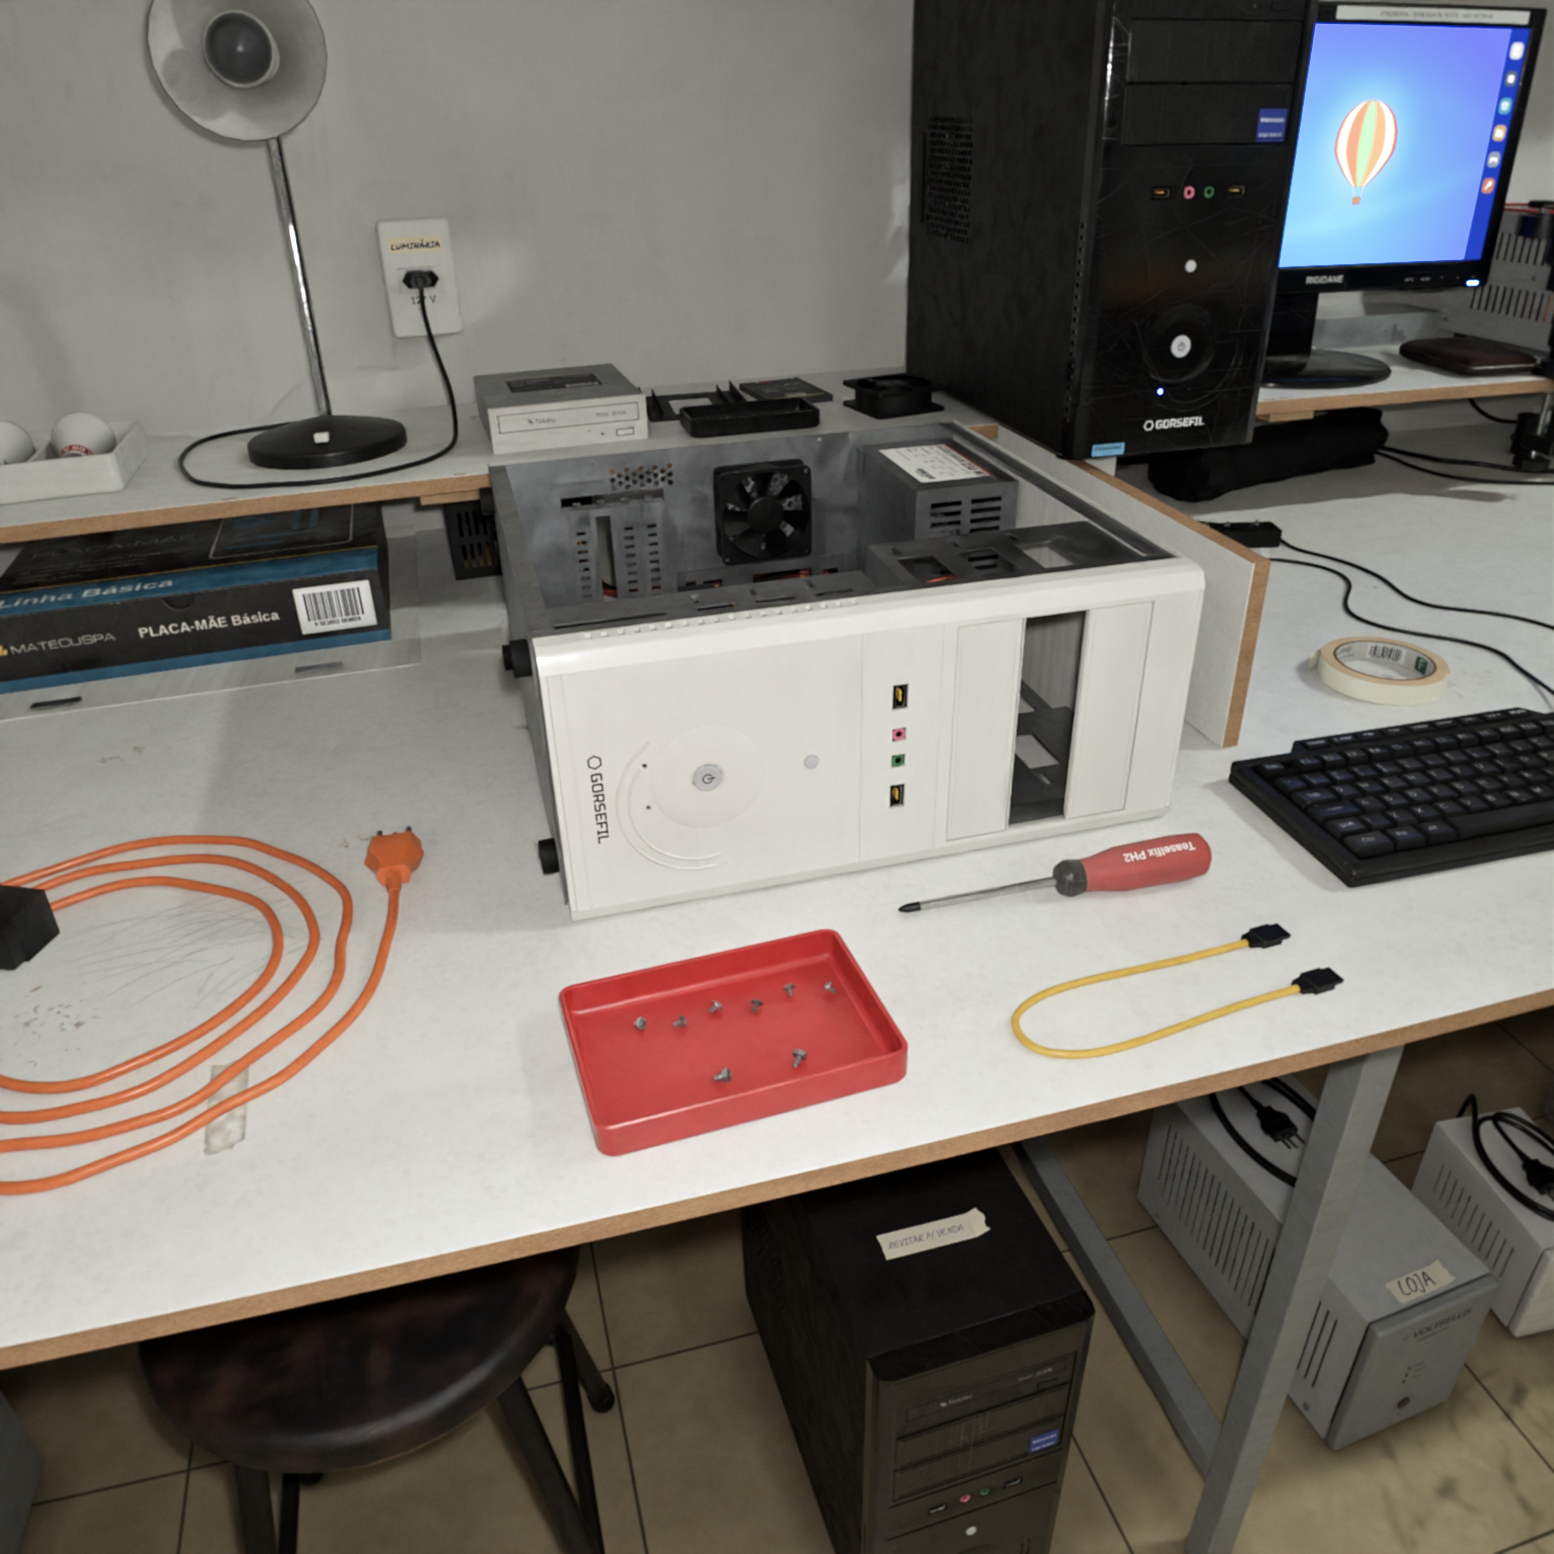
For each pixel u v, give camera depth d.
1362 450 1.507
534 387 1.180
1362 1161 0.828
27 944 0.705
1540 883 0.737
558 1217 0.538
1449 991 0.653
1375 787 0.802
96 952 0.715
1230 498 1.434
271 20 0.939
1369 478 1.497
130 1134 0.586
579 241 1.300
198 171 1.173
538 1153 0.571
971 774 0.749
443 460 1.108
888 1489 0.922
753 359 1.412
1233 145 0.915
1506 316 1.458
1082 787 0.778
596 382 1.191
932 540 0.822
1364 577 1.199
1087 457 1.012
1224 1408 1.250
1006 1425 0.929
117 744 0.951
